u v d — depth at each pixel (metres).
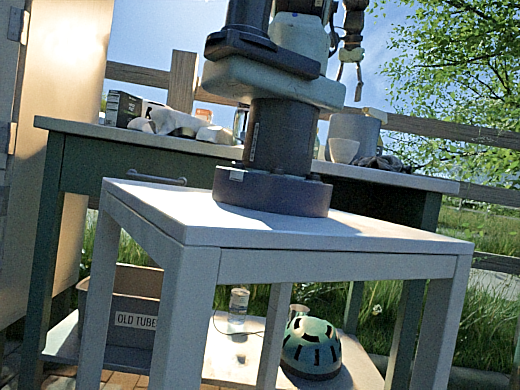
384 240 0.386
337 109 0.504
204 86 0.487
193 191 0.594
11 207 0.926
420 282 0.908
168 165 0.881
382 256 0.391
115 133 0.847
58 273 1.228
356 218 0.573
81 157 0.877
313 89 0.476
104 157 0.878
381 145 1.251
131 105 0.926
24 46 0.891
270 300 0.794
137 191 0.454
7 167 0.908
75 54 1.120
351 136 1.089
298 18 0.485
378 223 0.546
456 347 1.881
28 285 1.058
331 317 1.969
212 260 0.286
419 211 0.918
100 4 1.230
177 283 0.274
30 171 0.983
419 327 1.934
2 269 0.929
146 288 1.251
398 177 0.861
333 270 0.356
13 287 0.987
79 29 1.120
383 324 2.046
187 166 0.882
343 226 0.429
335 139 0.899
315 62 0.451
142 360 0.960
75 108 1.171
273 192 0.451
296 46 0.475
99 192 0.883
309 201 0.464
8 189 0.907
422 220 0.899
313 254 0.340
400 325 0.924
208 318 0.291
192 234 0.274
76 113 1.182
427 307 0.492
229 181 0.474
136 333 1.003
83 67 1.181
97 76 1.290
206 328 0.291
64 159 0.877
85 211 1.363
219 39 0.409
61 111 1.091
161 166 0.881
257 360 1.054
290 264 0.328
